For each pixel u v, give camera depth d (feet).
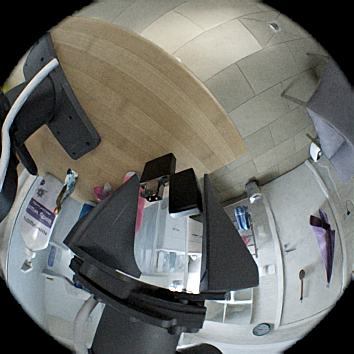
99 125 0.315
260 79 1.473
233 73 1.565
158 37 0.991
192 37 0.987
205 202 0.209
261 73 1.336
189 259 5.046
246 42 0.797
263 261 2.859
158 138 0.367
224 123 0.307
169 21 0.621
